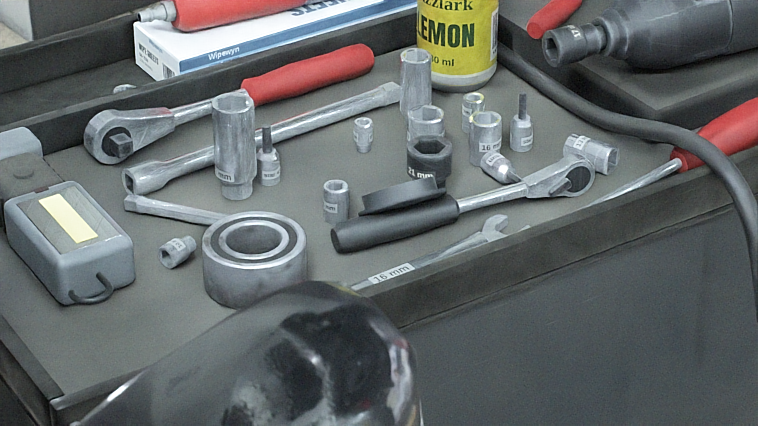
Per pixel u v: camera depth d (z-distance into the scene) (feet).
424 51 4.959
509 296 4.466
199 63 5.141
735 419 5.183
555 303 4.565
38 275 4.420
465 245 4.527
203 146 4.965
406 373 2.984
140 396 2.769
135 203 4.675
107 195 4.767
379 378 2.920
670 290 4.778
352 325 2.994
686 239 4.719
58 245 4.337
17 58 5.193
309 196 4.758
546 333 4.598
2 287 4.432
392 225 4.536
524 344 4.573
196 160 4.813
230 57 5.190
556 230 4.436
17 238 4.477
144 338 4.263
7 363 4.084
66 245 4.337
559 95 5.105
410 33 5.418
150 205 4.663
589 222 4.483
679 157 4.778
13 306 4.368
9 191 4.560
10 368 4.075
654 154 4.920
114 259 4.360
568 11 5.261
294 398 2.808
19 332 4.284
